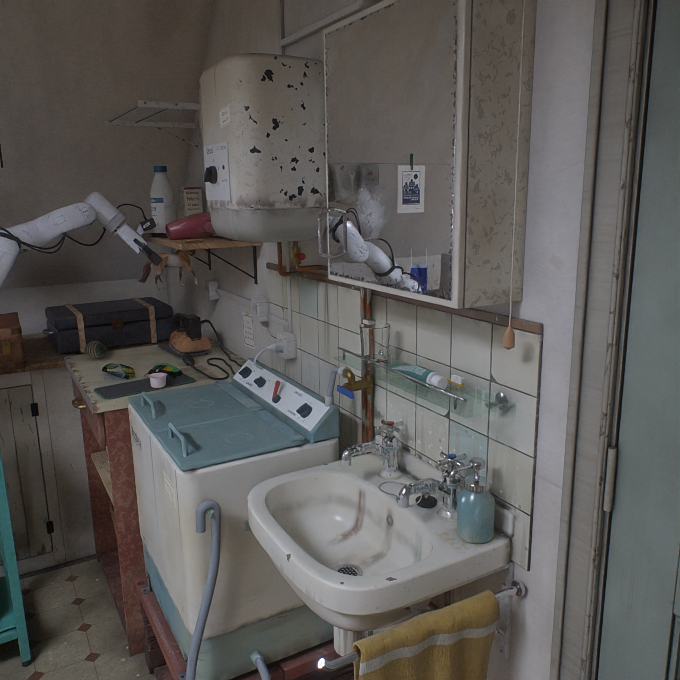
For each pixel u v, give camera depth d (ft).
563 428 3.389
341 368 4.935
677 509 2.863
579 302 3.109
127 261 9.699
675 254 2.721
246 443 4.870
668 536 2.920
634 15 2.690
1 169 7.652
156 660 6.464
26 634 6.535
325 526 4.676
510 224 3.383
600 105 2.899
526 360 3.533
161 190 7.709
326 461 5.024
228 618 4.856
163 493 5.042
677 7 2.583
